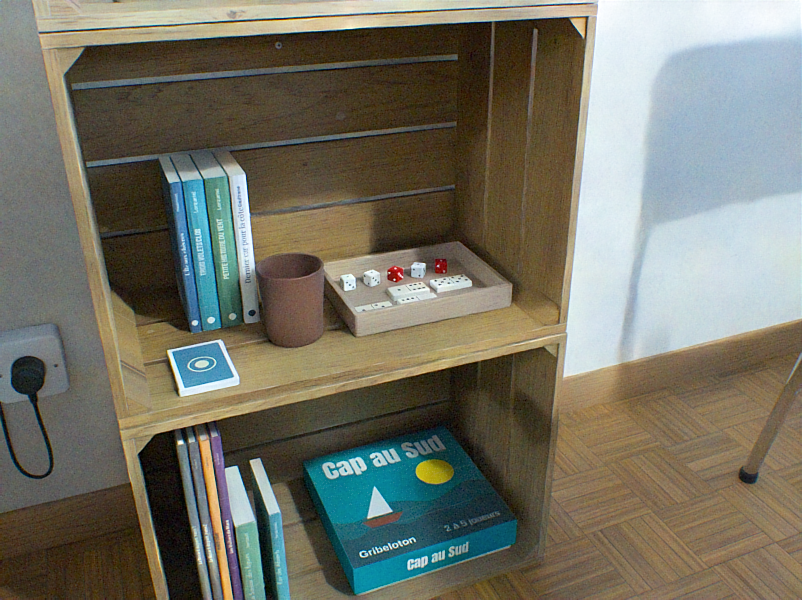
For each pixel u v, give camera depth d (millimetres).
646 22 1104
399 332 866
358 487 1090
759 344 1491
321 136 990
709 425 1323
